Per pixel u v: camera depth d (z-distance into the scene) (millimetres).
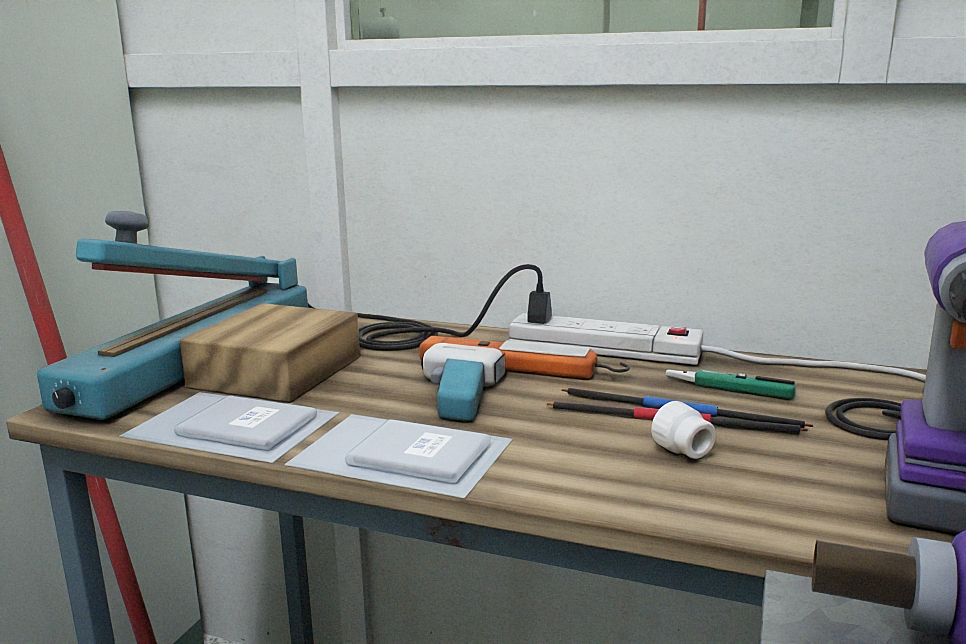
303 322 1039
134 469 893
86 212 1286
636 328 1098
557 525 706
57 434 890
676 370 1039
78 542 966
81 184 1272
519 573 1383
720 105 1061
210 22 1282
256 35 1261
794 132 1040
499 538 754
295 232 1340
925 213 1016
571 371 1009
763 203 1078
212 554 1623
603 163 1135
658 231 1136
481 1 3187
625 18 3024
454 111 1187
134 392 924
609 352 1084
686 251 1130
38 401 1235
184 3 1288
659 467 787
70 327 1278
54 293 1243
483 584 1415
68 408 898
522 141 1165
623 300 1182
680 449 793
